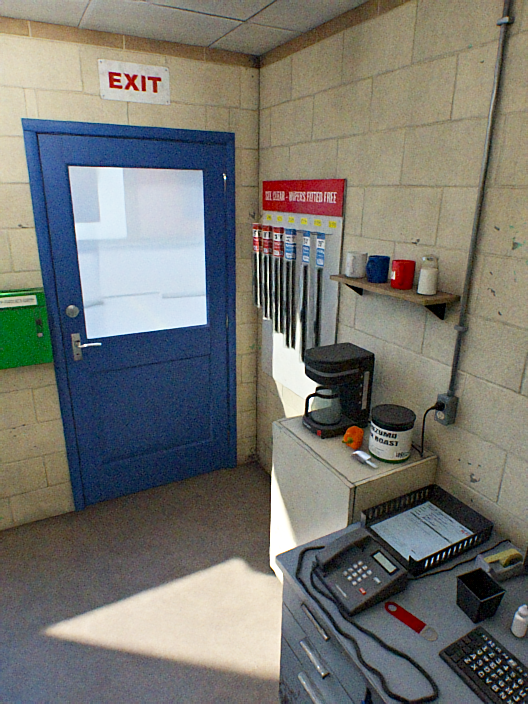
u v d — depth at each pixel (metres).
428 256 1.522
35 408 2.459
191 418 2.940
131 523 2.640
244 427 3.151
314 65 2.081
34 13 1.890
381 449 1.703
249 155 2.615
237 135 2.549
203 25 2.026
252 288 2.871
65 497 2.684
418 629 1.181
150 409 2.786
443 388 1.694
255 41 2.238
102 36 2.115
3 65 1.973
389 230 1.821
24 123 2.059
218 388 2.966
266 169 2.586
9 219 2.153
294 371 2.603
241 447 3.189
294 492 1.928
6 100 2.015
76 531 2.569
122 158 2.310
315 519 1.805
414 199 1.687
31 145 2.097
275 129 2.445
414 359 1.801
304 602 1.295
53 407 2.502
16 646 1.904
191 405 2.912
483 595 1.254
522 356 1.402
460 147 1.487
